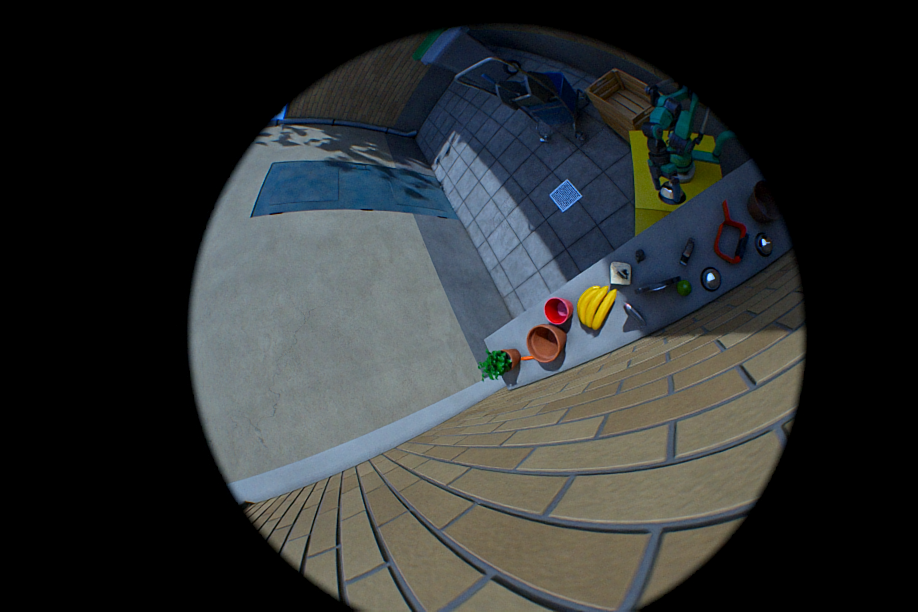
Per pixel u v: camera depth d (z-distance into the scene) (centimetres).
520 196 158.3
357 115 150.9
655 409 23.3
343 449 73.2
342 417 79.7
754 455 5.7
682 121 23.2
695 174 41.7
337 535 18.0
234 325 50.9
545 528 13.9
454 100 171.3
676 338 43.7
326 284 97.4
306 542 13.8
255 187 64.2
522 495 21.0
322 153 118.1
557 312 89.0
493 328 172.4
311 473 57.2
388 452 81.9
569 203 133.1
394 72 111.7
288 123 84.6
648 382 32.9
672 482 10.7
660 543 6.4
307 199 99.9
